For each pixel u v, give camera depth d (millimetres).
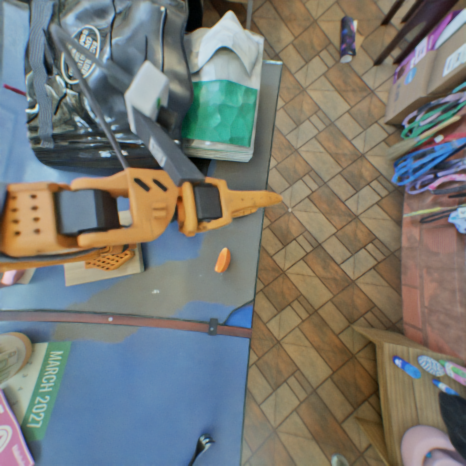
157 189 148
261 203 162
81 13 326
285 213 1326
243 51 310
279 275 1281
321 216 1325
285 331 1244
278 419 1196
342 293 1271
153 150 144
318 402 1206
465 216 924
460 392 978
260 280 1277
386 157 1283
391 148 1270
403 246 1286
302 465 1179
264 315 1253
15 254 124
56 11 335
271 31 1461
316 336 1242
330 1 1478
